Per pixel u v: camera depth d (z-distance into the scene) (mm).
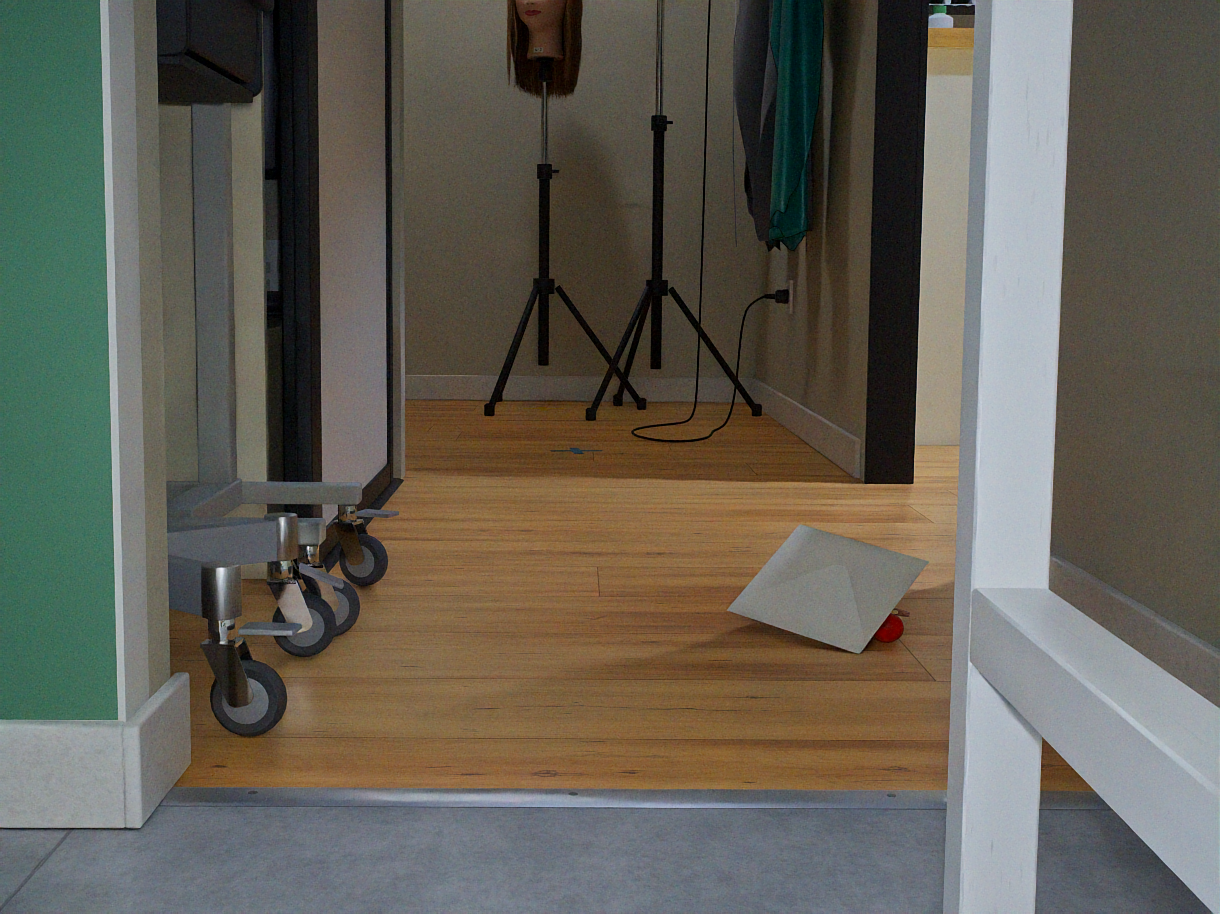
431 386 4686
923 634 1692
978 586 805
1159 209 1465
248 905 953
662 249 4261
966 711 814
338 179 2189
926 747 1286
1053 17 774
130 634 1091
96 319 1049
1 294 1046
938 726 1347
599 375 4702
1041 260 787
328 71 2093
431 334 4681
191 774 1199
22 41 1028
